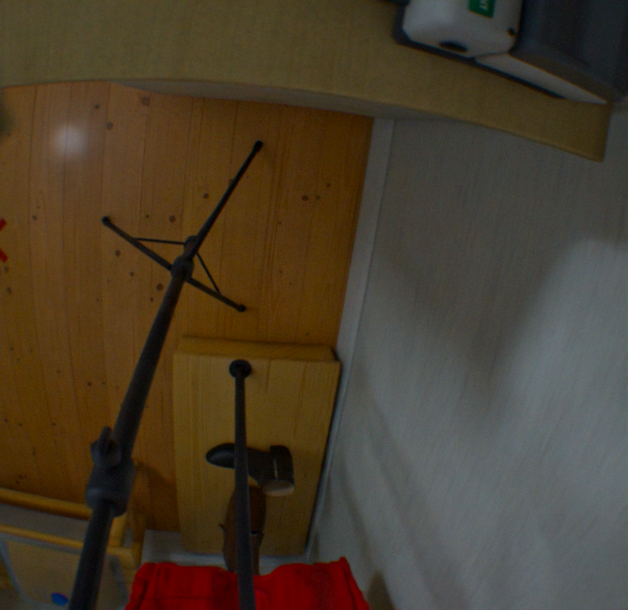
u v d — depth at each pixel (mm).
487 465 581
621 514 326
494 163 619
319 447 1422
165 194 1187
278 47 318
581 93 287
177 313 1324
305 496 1502
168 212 1207
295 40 317
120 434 398
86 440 1458
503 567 493
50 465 1485
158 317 643
